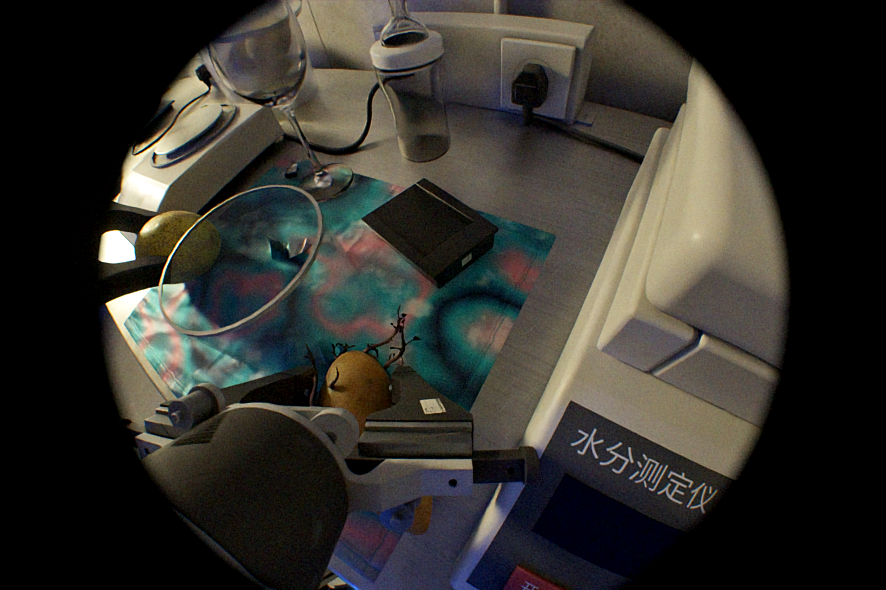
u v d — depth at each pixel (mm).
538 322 232
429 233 269
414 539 169
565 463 121
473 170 332
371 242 294
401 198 297
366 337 242
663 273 82
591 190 297
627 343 112
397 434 108
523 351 222
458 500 178
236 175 394
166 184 309
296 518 60
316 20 516
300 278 185
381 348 236
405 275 269
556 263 257
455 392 212
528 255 264
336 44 549
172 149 331
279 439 74
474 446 194
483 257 268
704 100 99
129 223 265
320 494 71
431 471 94
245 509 51
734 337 78
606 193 293
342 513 80
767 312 64
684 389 114
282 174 375
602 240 264
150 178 329
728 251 63
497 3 354
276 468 65
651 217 129
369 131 401
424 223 276
